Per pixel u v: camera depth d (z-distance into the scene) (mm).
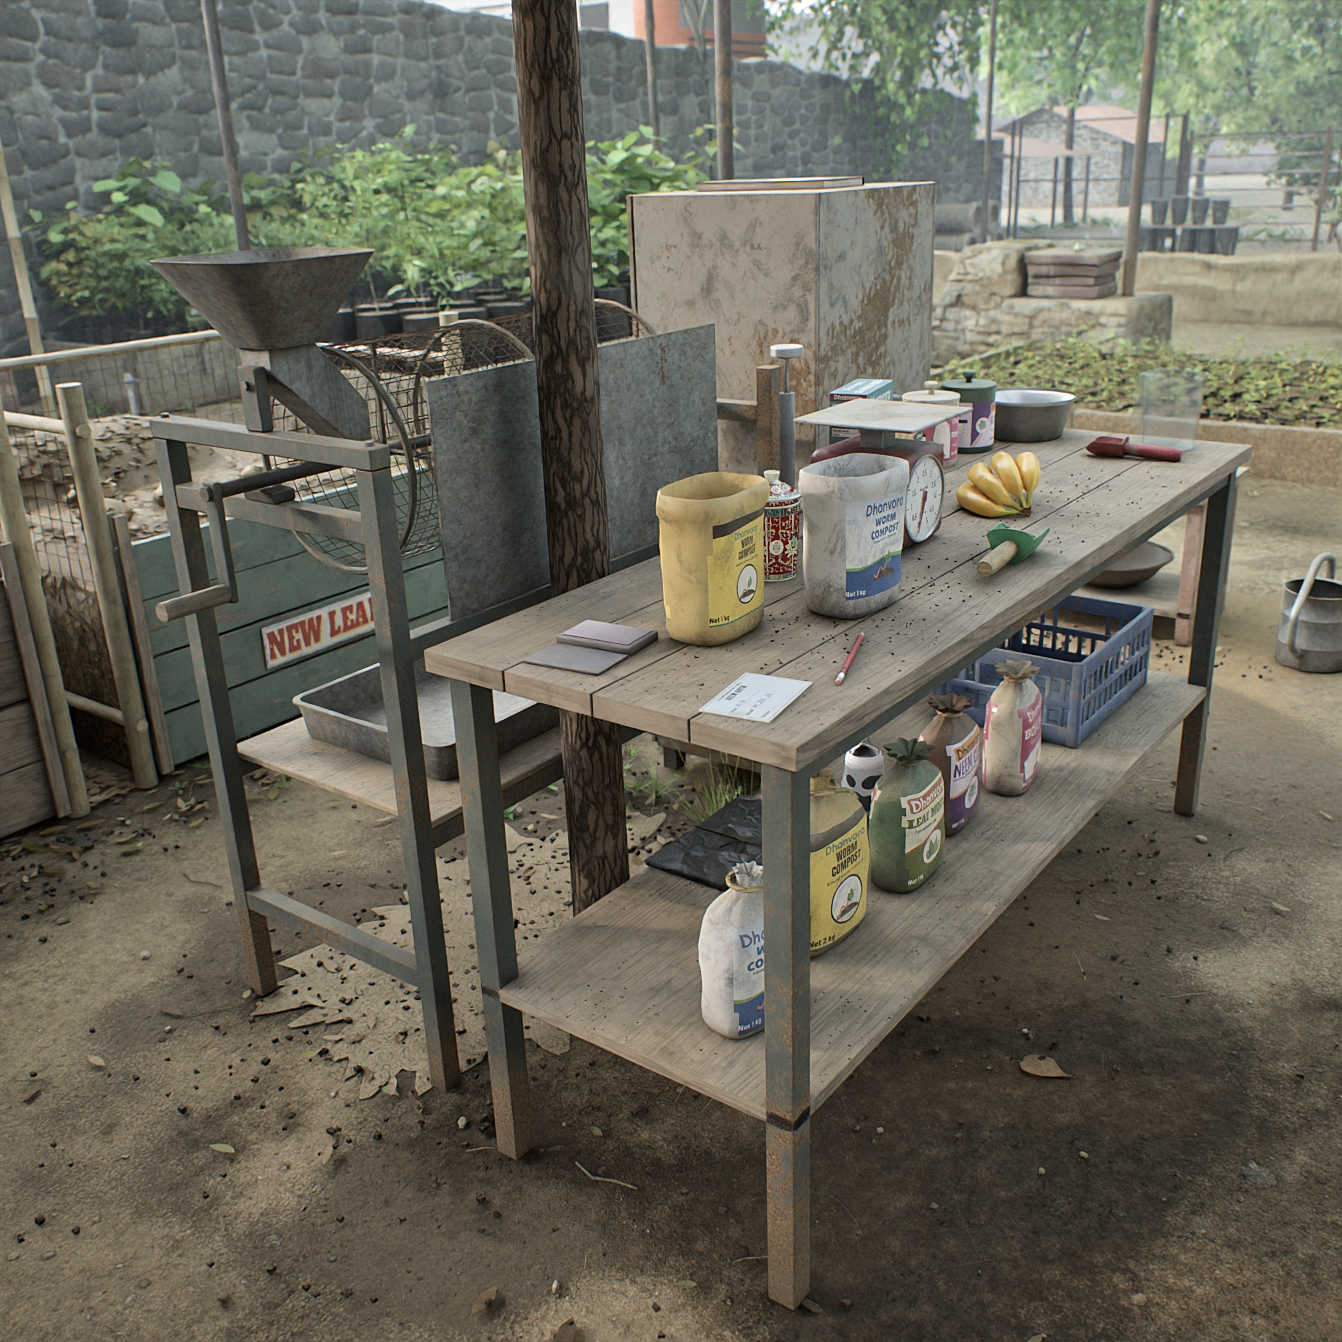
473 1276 1775
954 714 2188
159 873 2823
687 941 1957
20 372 8556
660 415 2243
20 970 2494
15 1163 2012
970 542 2065
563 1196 1906
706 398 2339
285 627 3448
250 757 2223
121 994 2415
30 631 2891
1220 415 6018
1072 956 2418
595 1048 2218
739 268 2647
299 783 3215
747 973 1696
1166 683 2812
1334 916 2514
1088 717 2552
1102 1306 1691
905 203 2775
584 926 2005
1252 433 5637
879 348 2803
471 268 10484
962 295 8597
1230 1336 1641
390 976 2422
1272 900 2573
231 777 2236
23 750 2950
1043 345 8318
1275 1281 1717
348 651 3646
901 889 2045
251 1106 2116
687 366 2277
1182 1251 1767
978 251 8480
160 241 8282
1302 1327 1650
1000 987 2341
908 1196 1882
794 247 2560
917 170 17393
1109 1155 1942
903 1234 1816
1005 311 8406
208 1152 2018
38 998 2411
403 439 1901
